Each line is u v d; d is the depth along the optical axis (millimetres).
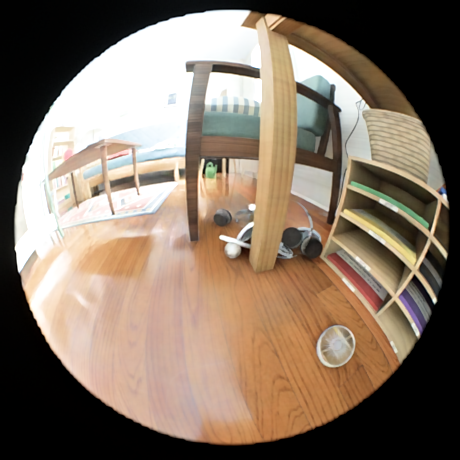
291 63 90
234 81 1501
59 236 330
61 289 121
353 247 250
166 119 1660
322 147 425
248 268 318
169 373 98
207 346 153
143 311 188
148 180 1892
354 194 256
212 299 238
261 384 92
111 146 480
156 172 2079
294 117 156
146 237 417
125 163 1184
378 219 217
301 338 155
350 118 369
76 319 93
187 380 94
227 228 493
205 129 319
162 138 1601
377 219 216
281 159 190
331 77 280
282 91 129
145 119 1526
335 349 112
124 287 226
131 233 434
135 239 401
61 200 1030
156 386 68
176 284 262
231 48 766
